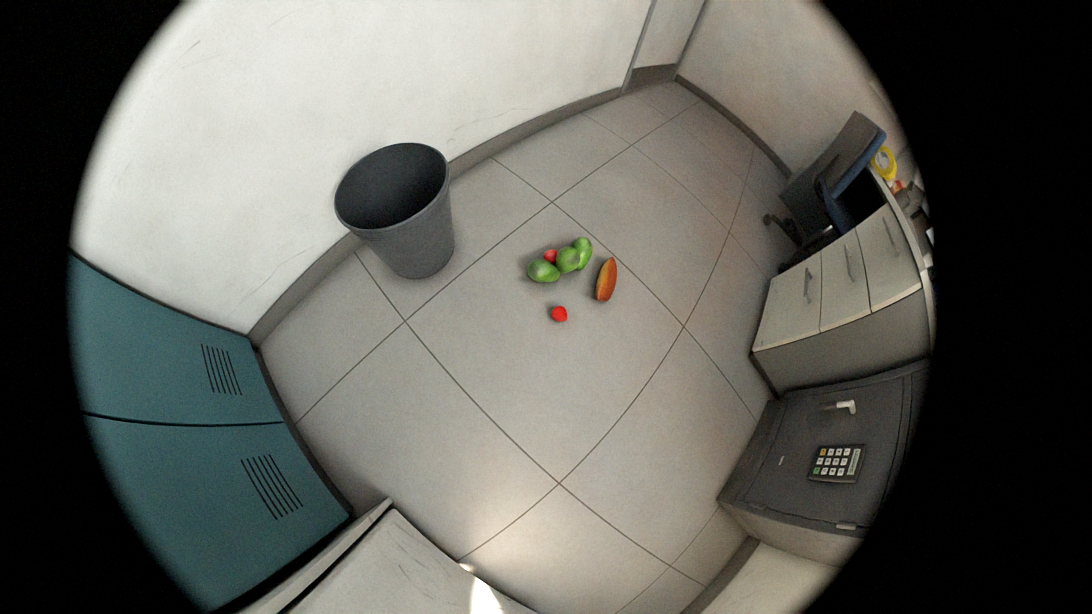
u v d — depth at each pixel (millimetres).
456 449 575
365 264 733
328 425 570
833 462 168
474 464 563
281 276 570
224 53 111
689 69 1237
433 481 542
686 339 682
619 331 687
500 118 768
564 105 931
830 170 382
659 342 678
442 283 719
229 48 112
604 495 533
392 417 593
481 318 689
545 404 619
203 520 100
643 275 748
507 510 521
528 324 687
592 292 723
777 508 251
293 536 240
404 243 513
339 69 313
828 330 320
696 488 519
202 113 154
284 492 314
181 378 230
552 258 713
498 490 541
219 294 408
